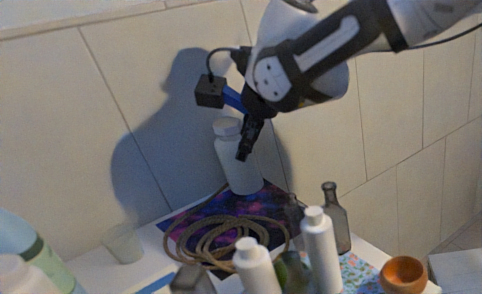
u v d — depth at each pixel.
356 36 0.605
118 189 0.862
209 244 0.847
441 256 1.149
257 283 0.625
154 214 0.943
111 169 0.835
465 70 1.623
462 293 1.058
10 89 0.671
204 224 0.887
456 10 0.597
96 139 0.792
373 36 0.606
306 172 1.235
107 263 0.808
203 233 0.876
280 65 0.650
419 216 1.869
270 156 1.112
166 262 0.817
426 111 1.551
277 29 0.713
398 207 1.704
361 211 1.526
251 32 0.924
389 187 1.592
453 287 1.071
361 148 1.371
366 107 1.303
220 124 0.873
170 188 0.944
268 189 0.995
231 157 0.898
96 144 0.796
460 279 1.092
